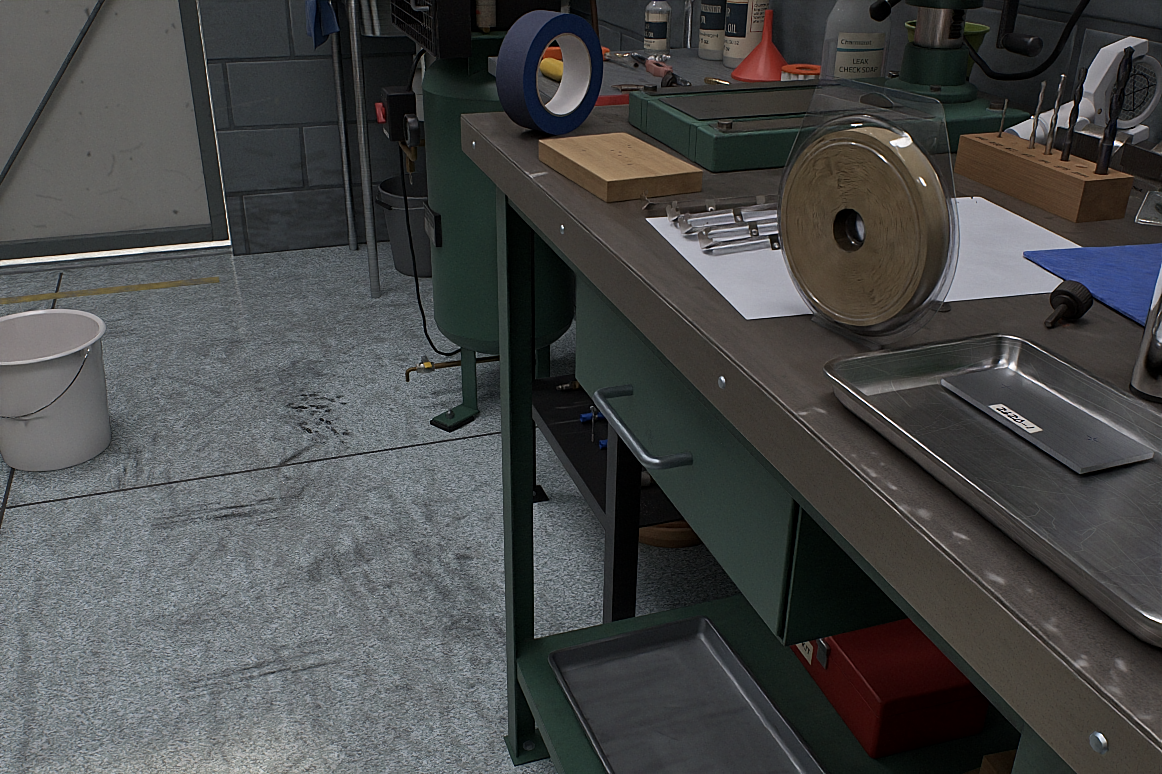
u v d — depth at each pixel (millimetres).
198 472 2221
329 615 1810
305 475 2215
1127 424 527
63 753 1526
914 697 1268
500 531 2041
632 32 2391
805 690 1402
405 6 2161
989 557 439
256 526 2046
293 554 1966
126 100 3219
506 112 1079
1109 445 511
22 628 1770
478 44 2078
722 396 631
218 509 2097
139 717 1591
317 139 3340
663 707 1367
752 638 1495
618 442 1534
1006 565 435
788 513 660
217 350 2764
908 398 564
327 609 1824
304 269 3309
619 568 1635
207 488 2165
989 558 439
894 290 591
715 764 1282
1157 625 373
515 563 1424
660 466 786
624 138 1004
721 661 1444
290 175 3359
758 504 698
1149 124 1113
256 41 3162
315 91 3277
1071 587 422
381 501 2130
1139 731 357
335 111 3321
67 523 2047
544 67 1632
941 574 449
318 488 2171
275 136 3294
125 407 2475
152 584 1880
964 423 540
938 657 1328
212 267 3315
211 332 2867
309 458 2278
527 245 1234
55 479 2189
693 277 728
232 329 2887
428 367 2405
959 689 1286
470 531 2040
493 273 2251
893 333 611
